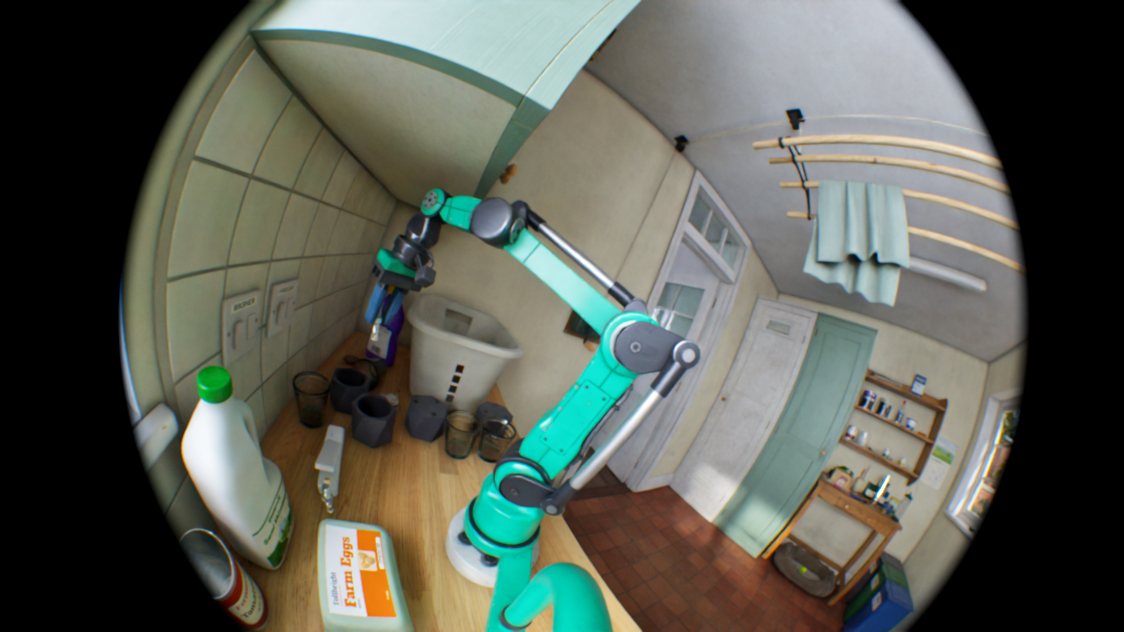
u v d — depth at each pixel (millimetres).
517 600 125
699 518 1714
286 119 94
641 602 799
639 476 1949
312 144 168
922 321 737
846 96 299
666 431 1919
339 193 315
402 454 401
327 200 283
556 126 919
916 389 737
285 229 194
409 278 300
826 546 935
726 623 586
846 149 500
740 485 1642
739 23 327
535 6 89
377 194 512
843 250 449
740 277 1816
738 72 542
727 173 1206
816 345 1505
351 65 76
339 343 593
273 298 201
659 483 2094
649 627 624
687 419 1982
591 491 1774
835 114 406
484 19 82
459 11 71
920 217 353
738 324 2002
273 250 181
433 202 266
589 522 1410
